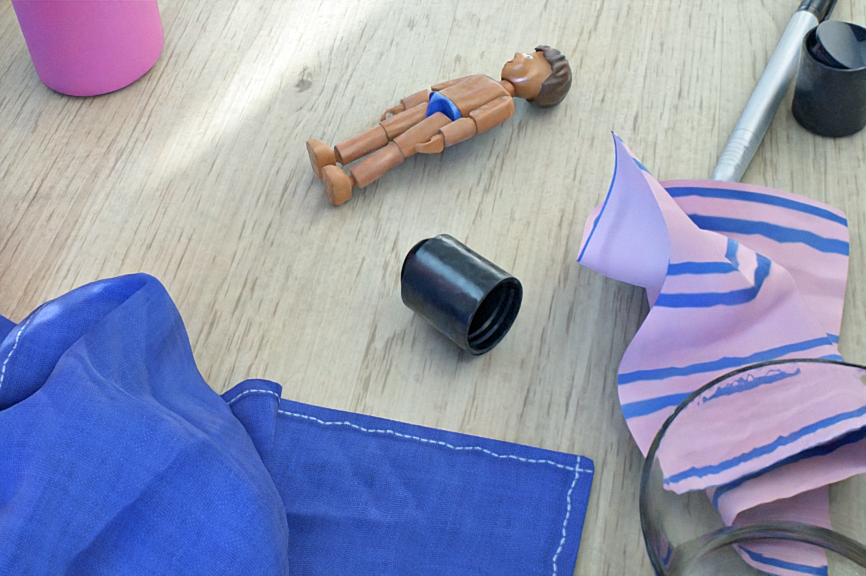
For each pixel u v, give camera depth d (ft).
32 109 1.814
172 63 1.838
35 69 1.876
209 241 1.585
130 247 1.598
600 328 1.406
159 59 1.849
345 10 1.863
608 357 1.378
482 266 1.371
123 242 1.606
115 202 1.658
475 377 1.386
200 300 1.521
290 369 1.431
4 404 1.376
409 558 1.242
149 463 1.182
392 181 1.609
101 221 1.638
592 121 1.630
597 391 1.350
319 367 1.427
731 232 1.412
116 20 1.735
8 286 1.584
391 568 1.238
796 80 1.558
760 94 1.564
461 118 1.564
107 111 1.786
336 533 1.273
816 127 1.546
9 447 1.171
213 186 1.651
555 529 1.240
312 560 1.257
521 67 1.614
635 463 1.284
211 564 1.161
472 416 1.353
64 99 1.818
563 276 1.464
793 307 1.311
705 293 1.227
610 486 1.271
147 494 1.175
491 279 1.353
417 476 1.304
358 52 1.793
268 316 1.489
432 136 1.582
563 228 1.514
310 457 1.338
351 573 1.241
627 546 1.224
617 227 1.334
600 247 1.347
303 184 1.629
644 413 1.279
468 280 1.359
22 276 1.592
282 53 1.816
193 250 1.579
